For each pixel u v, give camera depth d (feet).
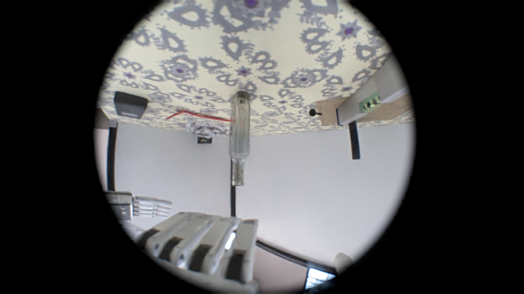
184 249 0.164
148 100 0.634
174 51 0.313
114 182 1.061
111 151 1.061
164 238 0.184
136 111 0.639
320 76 0.454
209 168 2.400
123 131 1.247
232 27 0.255
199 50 0.326
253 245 0.193
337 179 1.573
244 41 0.304
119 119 1.055
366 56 0.293
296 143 2.049
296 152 2.031
